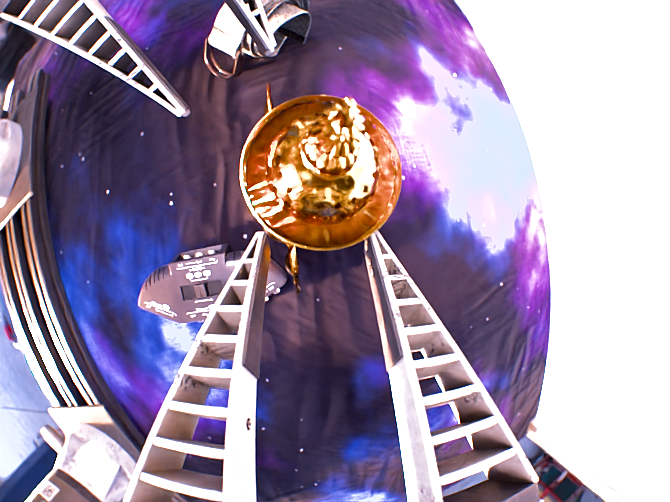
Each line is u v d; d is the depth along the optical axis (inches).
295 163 2.69
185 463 8.79
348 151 2.15
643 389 4.33
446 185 9.60
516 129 10.13
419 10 8.56
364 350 9.66
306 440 9.71
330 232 3.61
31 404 28.69
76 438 5.28
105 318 7.61
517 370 11.79
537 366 12.27
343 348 9.50
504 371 11.51
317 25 7.93
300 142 2.64
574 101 6.22
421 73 8.94
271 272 7.94
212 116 7.76
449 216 9.75
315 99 3.30
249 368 2.64
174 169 7.73
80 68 5.73
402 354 2.65
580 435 8.35
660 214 3.73
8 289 5.03
